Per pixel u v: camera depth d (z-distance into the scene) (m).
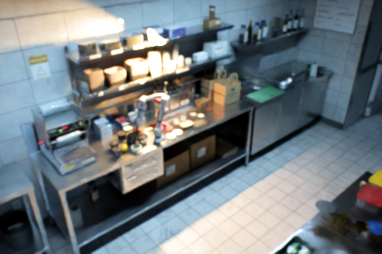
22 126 2.951
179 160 3.776
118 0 3.143
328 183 4.083
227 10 4.113
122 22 3.248
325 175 4.223
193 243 3.290
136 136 3.364
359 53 4.668
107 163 2.954
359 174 4.236
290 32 4.777
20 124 2.962
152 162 3.164
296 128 4.926
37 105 3.000
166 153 3.771
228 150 4.265
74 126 2.867
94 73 2.958
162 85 3.832
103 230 3.162
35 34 2.772
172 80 3.904
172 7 3.565
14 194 2.639
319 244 2.159
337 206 2.467
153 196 3.580
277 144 4.886
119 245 3.279
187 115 3.762
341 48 4.838
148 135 3.308
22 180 2.786
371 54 4.924
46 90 3.003
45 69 2.928
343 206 2.467
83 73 3.176
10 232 2.879
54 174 2.821
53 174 2.821
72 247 2.985
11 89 2.806
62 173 2.792
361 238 2.199
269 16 4.689
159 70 3.525
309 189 3.988
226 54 4.004
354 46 4.689
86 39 3.074
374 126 5.326
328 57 5.033
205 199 3.854
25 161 3.117
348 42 4.735
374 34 4.732
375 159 4.520
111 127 3.536
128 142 3.205
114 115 3.549
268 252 3.184
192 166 3.994
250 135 4.261
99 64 3.251
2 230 2.881
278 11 4.781
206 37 4.050
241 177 4.208
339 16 4.705
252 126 4.180
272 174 4.255
